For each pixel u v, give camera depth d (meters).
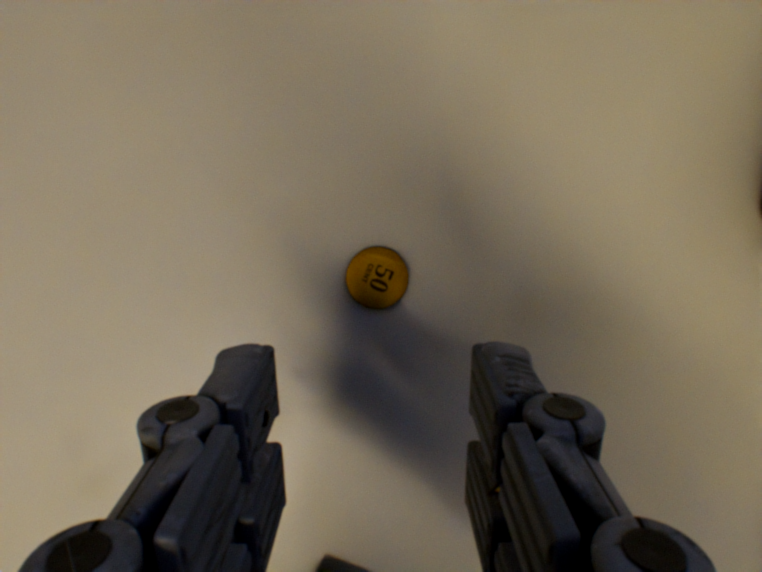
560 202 0.216
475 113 0.217
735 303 0.216
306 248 0.212
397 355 0.211
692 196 0.218
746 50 0.222
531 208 0.216
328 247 0.212
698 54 0.222
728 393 0.214
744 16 0.223
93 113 0.212
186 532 0.078
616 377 0.213
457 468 0.209
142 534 0.081
